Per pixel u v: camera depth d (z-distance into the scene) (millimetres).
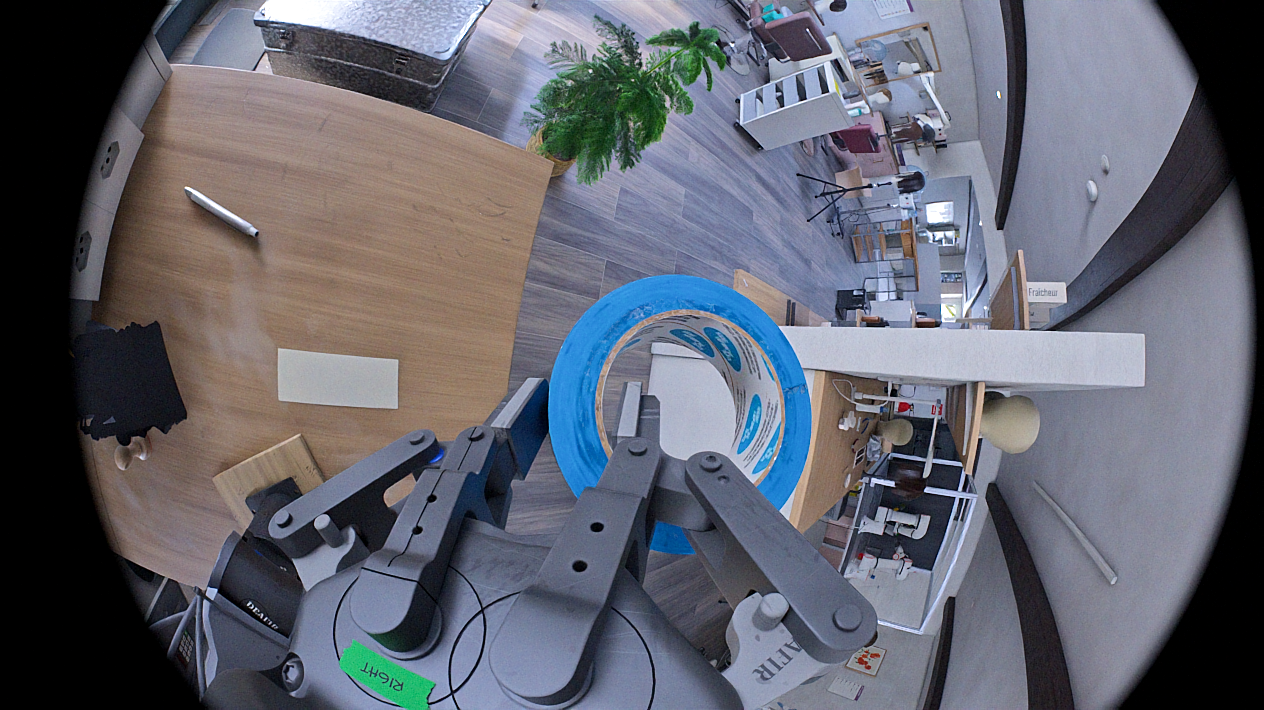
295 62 380
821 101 1736
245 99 92
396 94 739
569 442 103
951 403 1674
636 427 96
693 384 1483
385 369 260
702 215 1971
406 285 275
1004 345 610
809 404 141
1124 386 275
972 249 4874
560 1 1178
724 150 2143
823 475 1141
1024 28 565
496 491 83
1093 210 641
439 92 865
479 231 328
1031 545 1002
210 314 111
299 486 172
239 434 131
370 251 245
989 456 2616
